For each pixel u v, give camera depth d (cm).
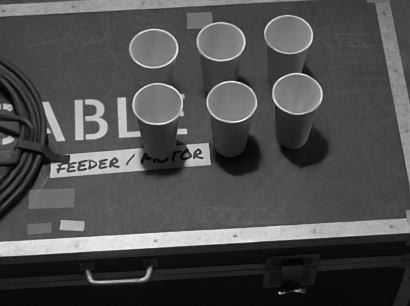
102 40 228.7
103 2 233.5
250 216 207.8
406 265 216.5
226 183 211.4
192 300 224.5
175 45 211.6
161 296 222.1
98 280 206.9
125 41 228.5
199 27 230.2
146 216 208.0
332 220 207.2
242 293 223.2
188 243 204.9
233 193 210.3
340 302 229.5
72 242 205.2
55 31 230.0
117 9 232.5
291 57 211.4
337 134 216.7
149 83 213.8
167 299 223.4
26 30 230.2
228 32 215.0
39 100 218.4
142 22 231.0
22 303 220.9
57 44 228.3
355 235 205.4
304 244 206.9
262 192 210.4
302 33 216.0
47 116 219.3
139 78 214.5
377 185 210.9
